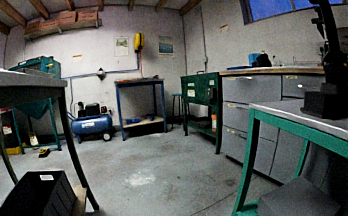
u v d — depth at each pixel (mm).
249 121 451
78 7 1737
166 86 2818
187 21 2606
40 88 341
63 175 506
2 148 362
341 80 201
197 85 1678
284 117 283
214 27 1952
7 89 153
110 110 2343
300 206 312
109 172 1210
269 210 377
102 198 840
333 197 322
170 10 2581
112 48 2244
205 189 966
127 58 2400
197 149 1682
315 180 483
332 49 201
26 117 1597
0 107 127
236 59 1712
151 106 2742
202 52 2365
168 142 1955
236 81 1085
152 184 1064
